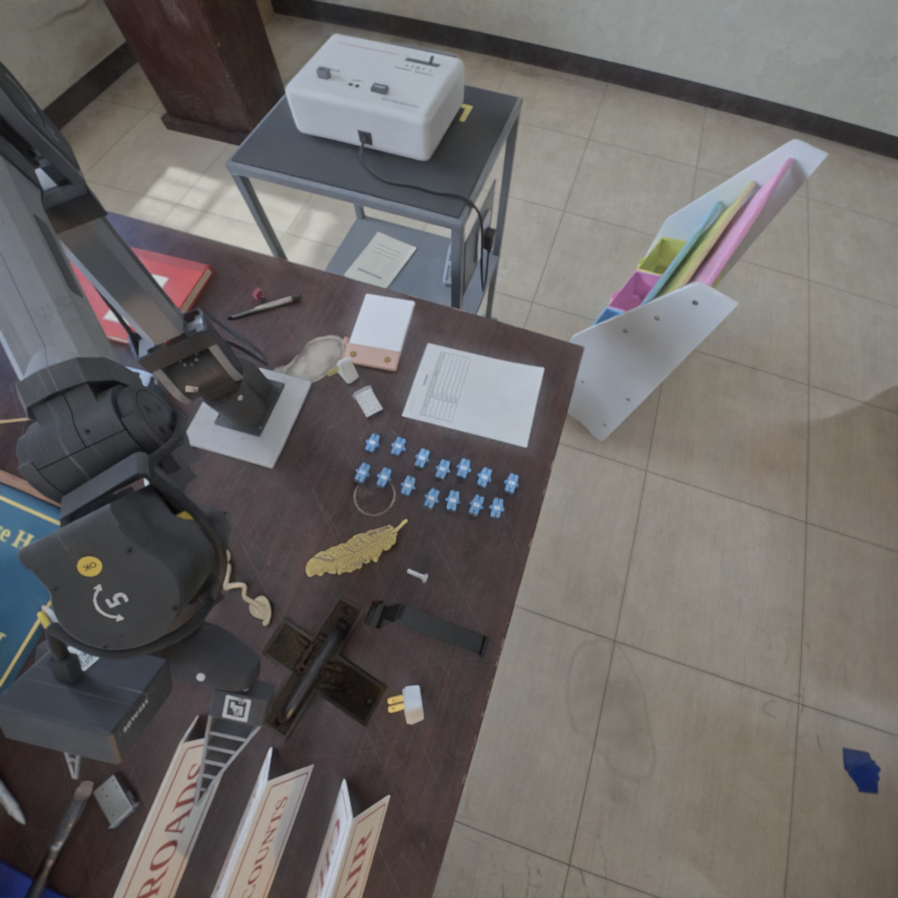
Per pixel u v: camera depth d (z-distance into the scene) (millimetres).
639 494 1378
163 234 763
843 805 1065
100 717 196
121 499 196
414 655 515
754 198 1021
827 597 1269
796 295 1721
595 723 1130
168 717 481
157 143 1972
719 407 1508
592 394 1258
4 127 256
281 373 658
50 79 1897
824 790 1078
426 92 710
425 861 439
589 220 1843
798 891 994
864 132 2055
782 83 2006
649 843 1030
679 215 1253
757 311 1681
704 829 1043
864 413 1518
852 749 1115
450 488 597
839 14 1719
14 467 588
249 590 538
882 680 1183
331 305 710
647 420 1480
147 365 445
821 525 1354
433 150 754
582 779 1080
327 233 1770
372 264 1244
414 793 462
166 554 199
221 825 444
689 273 924
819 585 1282
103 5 1989
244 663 279
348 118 724
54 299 233
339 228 1783
